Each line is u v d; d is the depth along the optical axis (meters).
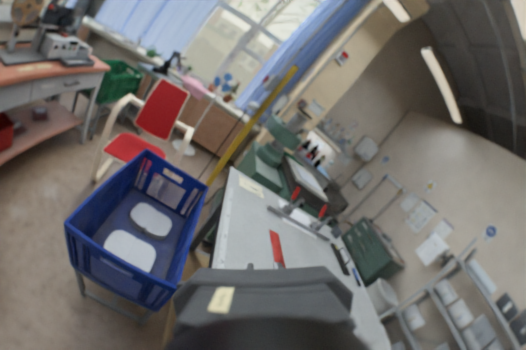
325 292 0.089
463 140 1.779
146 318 0.618
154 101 1.171
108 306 0.588
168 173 1.281
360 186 3.225
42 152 0.815
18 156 0.594
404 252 1.963
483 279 0.802
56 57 0.532
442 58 2.447
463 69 2.173
